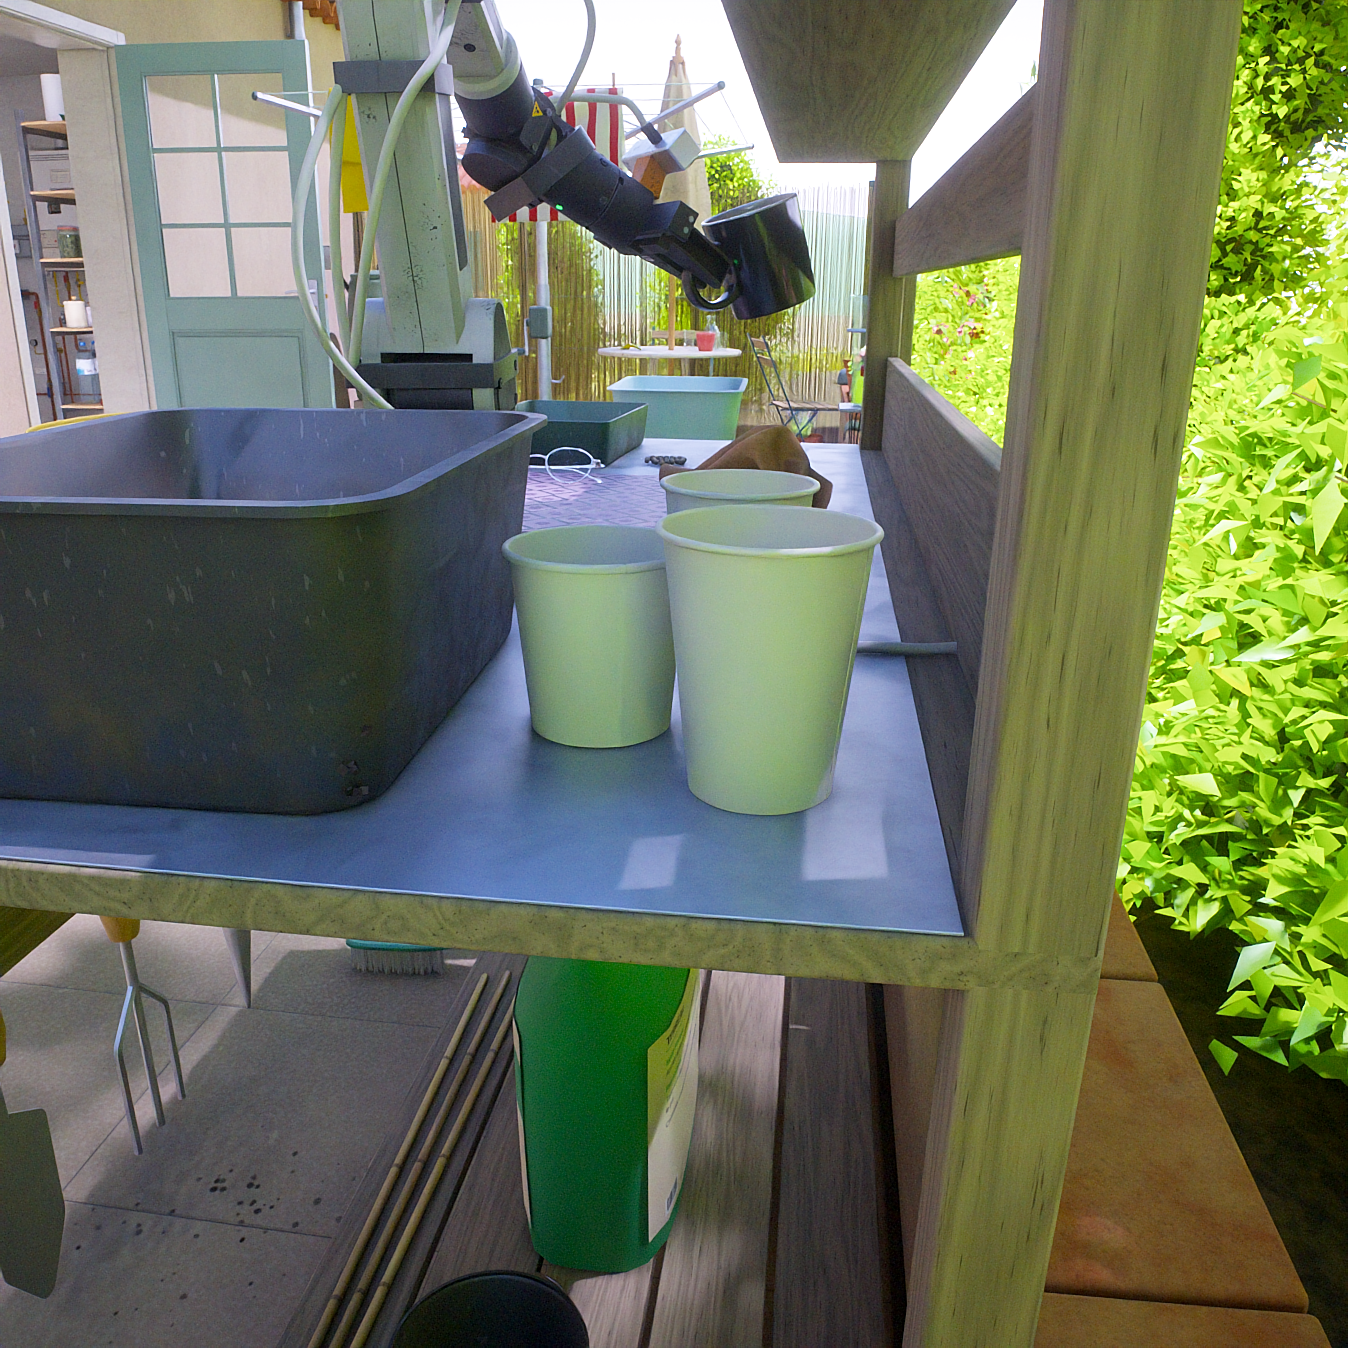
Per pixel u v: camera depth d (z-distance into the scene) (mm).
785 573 403
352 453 672
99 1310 1164
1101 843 347
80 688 421
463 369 718
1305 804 1426
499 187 904
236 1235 1267
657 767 491
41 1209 679
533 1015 912
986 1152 391
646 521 995
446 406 735
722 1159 1129
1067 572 321
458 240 698
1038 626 327
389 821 438
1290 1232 1275
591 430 1283
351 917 392
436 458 668
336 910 392
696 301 1002
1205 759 1725
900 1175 1332
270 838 424
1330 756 1354
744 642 416
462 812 447
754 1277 990
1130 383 302
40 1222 678
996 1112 385
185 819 438
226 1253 1242
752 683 422
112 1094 1488
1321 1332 598
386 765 452
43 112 7579
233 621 402
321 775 430
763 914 376
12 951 575
